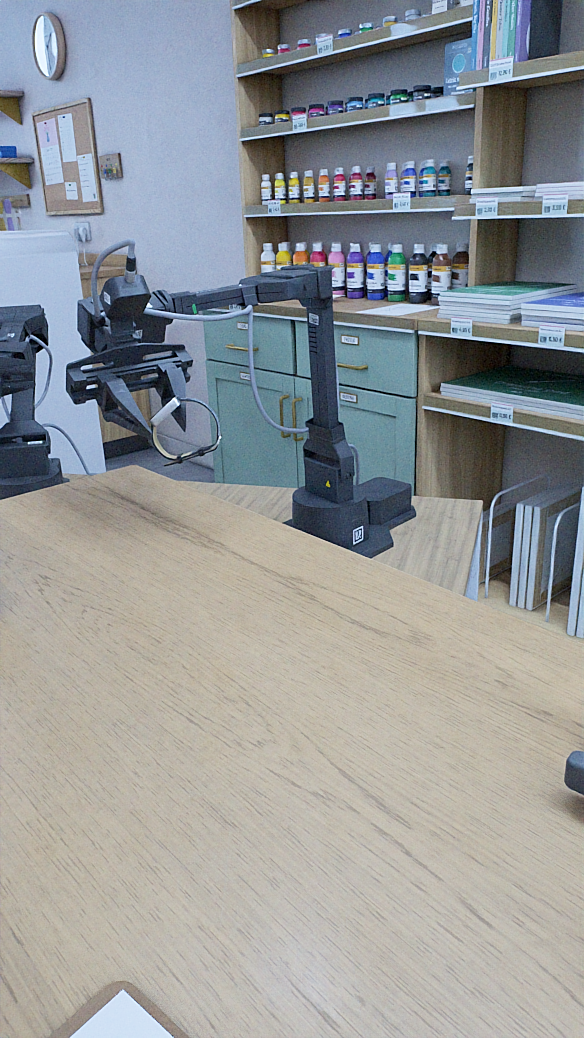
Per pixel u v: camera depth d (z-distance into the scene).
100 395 0.887
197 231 3.278
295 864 0.433
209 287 3.322
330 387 1.206
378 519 1.349
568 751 0.512
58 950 0.389
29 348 1.380
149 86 3.255
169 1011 0.357
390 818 0.463
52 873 0.434
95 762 0.521
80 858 0.444
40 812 0.479
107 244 3.858
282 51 2.453
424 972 0.369
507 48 1.785
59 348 2.202
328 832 0.454
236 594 0.739
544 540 2.048
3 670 0.632
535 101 2.027
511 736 0.528
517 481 2.393
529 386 1.967
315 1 2.475
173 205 3.356
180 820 0.468
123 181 3.597
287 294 1.076
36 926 0.402
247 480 2.771
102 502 0.991
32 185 4.288
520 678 0.592
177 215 3.354
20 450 1.429
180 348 0.946
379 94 2.225
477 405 1.955
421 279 2.260
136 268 3.717
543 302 1.789
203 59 2.958
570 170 2.007
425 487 2.183
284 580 0.763
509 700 0.566
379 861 0.433
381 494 1.363
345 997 0.359
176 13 3.002
